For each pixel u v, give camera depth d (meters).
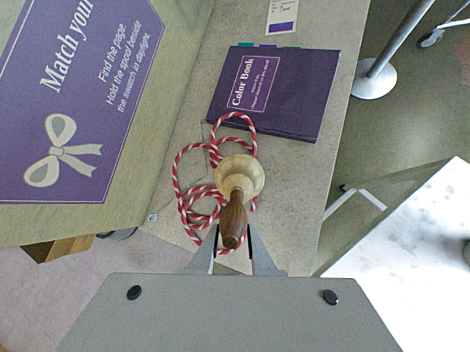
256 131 0.396
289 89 0.381
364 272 0.423
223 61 0.464
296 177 0.366
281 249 0.350
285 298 0.077
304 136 0.367
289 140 0.383
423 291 0.390
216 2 0.506
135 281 0.083
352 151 1.156
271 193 0.373
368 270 0.422
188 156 0.443
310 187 0.355
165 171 0.454
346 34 0.389
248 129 0.399
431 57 1.128
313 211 0.346
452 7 1.145
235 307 0.073
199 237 0.399
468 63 1.068
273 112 0.382
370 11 1.283
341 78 0.376
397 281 0.404
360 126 1.169
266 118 0.384
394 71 1.158
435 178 0.418
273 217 0.364
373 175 1.102
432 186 0.417
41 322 1.591
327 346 0.062
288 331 0.066
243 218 0.146
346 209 1.109
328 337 0.064
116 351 0.060
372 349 0.062
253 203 0.369
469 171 0.404
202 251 0.126
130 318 0.069
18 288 1.738
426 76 1.117
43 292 1.645
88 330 0.065
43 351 1.532
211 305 0.074
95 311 0.071
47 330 1.559
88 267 1.558
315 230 0.340
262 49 0.416
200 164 0.430
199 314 0.071
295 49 0.394
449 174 0.412
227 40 0.473
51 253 0.922
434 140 1.049
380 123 1.141
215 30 0.489
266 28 0.444
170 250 1.378
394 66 1.177
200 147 0.438
